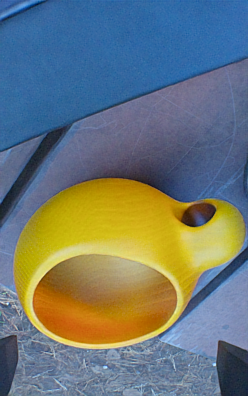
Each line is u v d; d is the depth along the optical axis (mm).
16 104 122
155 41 116
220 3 111
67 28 112
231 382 147
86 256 288
